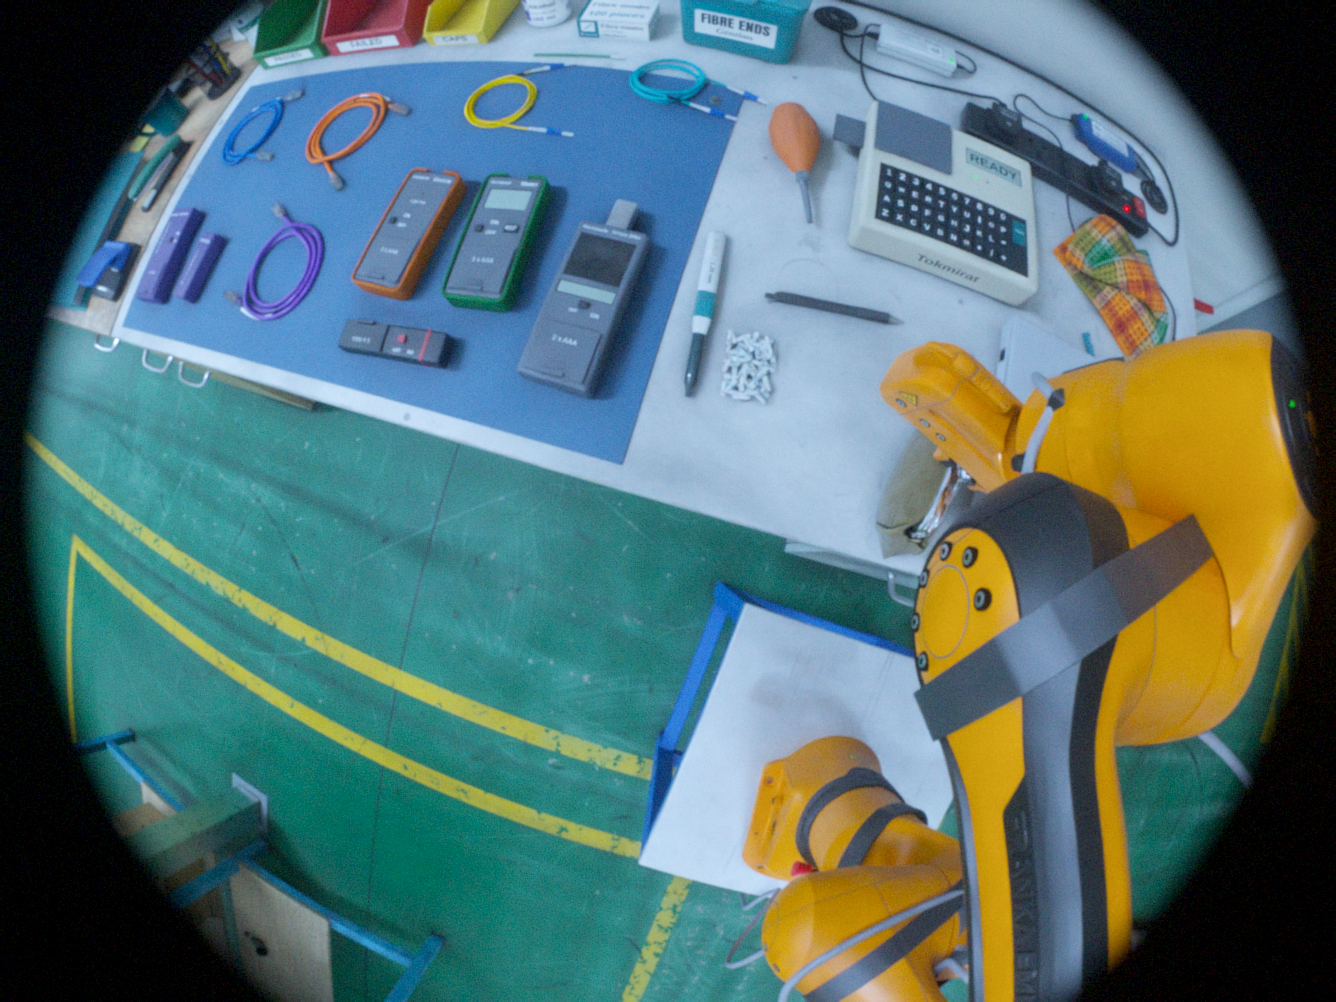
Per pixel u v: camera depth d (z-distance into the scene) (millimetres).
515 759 1212
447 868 1181
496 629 1243
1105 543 136
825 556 979
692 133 559
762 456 524
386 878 1176
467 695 1228
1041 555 143
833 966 278
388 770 1210
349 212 560
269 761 1211
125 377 1341
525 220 522
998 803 134
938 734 169
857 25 579
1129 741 150
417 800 1202
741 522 520
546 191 532
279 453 1294
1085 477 220
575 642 1238
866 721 670
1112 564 130
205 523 1280
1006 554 152
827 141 559
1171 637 130
